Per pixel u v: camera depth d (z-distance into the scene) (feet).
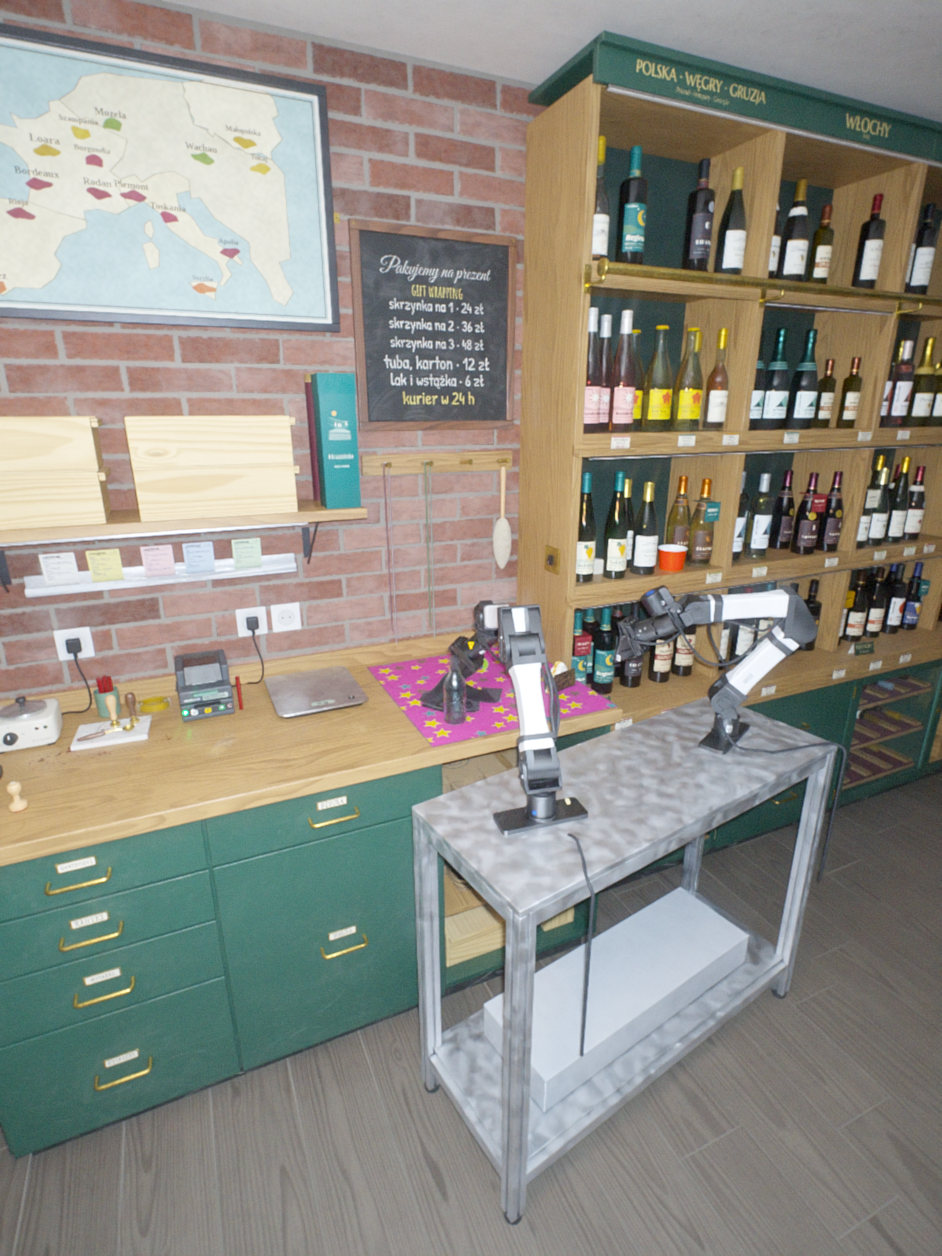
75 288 5.013
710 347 7.087
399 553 6.781
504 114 5.981
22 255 4.829
